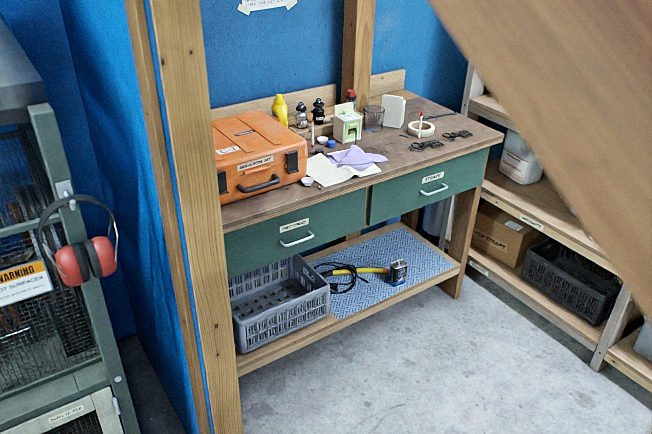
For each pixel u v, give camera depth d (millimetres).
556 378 2240
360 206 1917
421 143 2021
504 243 2612
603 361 2246
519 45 490
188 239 1206
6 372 1433
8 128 1724
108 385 1441
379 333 2441
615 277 2461
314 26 2167
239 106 2122
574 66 452
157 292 1634
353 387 2186
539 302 2422
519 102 508
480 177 2244
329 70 2308
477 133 2147
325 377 2226
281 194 1727
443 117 2279
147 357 2284
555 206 2364
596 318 2267
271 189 1746
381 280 2407
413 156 1968
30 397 1368
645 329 2115
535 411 2102
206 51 1966
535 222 2306
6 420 1311
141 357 2301
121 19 1077
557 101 475
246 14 1985
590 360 2325
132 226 1662
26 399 1363
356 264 2504
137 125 1225
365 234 2711
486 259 2682
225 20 1951
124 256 1987
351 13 2110
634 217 447
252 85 2136
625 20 407
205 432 1559
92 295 1276
